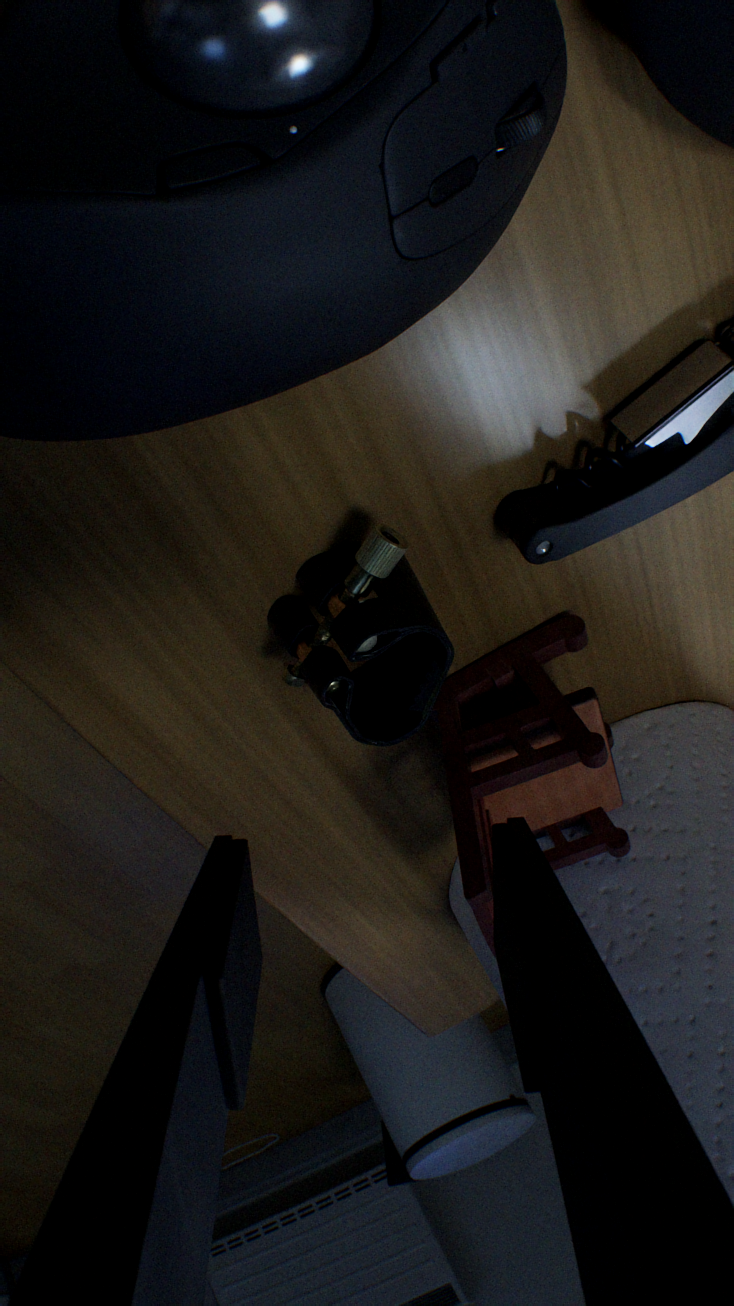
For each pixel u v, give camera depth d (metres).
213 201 0.123
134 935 1.688
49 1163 2.234
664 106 0.193
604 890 0.315
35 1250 0.069
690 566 0.304
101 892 1.572
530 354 0.227
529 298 0.216
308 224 0.131
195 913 0.120
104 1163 0.080
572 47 0.177
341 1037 2.301
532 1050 0.112
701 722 0.348
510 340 0.222
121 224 0.121
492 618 0.284
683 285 0.229
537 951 0.109
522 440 0.243
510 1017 0.126
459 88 0.134
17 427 0.158
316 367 0.162
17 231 0.120
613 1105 0.083
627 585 0.298
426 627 0.231
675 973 0.292
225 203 0.123
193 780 0.280
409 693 0.251
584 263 0.215
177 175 0.121
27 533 0.207
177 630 0.241
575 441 0.250
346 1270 2.339
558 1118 0.102
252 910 0.138
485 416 0.234
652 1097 0.084
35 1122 2.050
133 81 0.122
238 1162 2.665
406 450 0.232
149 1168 0.079
